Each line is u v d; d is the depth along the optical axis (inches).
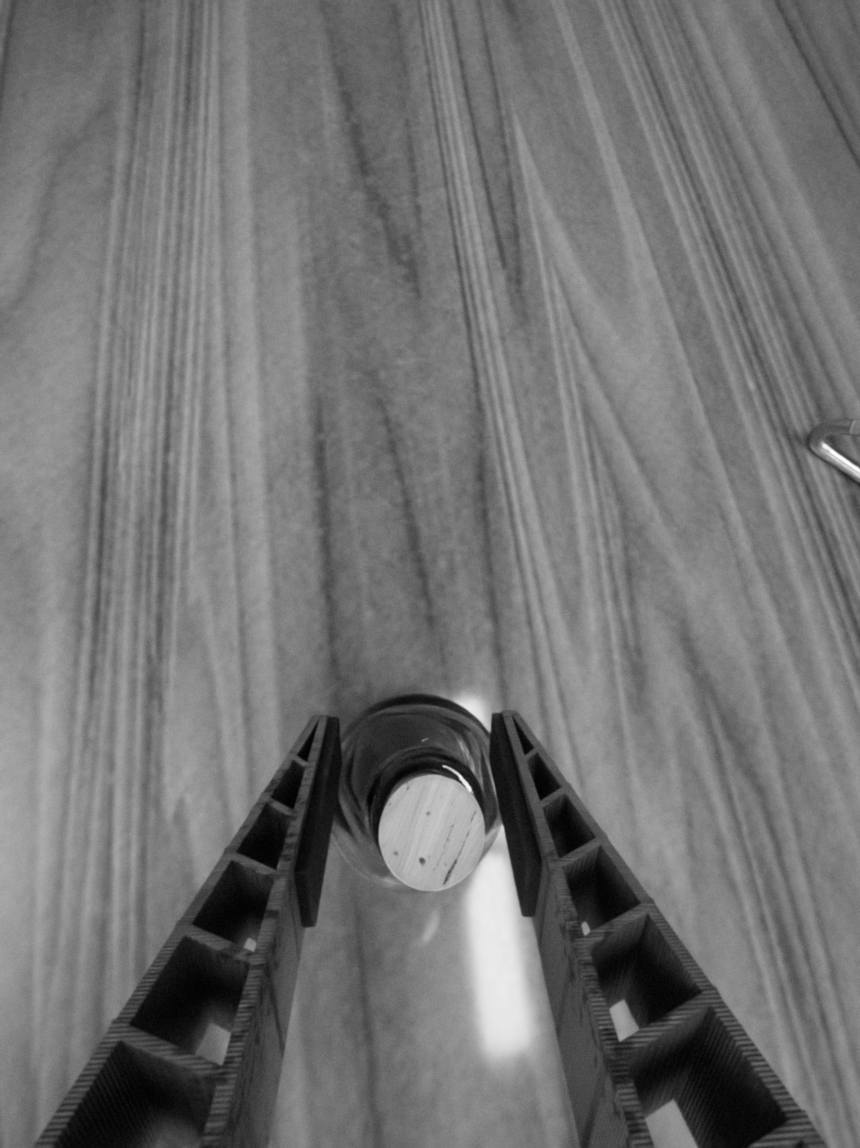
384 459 7.69
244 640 6.76
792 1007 6.21
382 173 9.27
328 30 10.19
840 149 10.80
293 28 10.11
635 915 2.26
